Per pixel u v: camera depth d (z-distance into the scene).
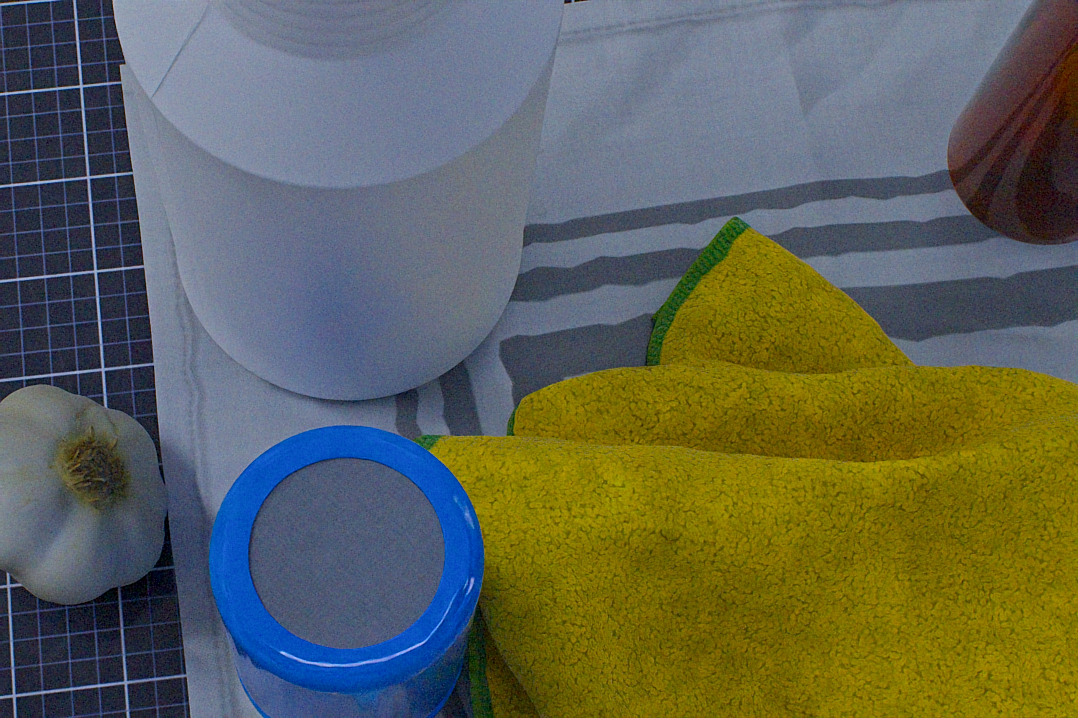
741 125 0.478
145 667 0.437
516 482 0.414
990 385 0.433
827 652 0.422
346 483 0.355
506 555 0.410
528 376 0.455
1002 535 0.417
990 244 0.468
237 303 0.410
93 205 0.473
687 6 0.488
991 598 0.420
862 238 0.467
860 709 0.422
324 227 0.353
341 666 0.344
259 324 0.415
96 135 0.478
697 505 0.410
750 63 0.483
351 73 0.324
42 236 0.470
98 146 0.478
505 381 0.455
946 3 0.488
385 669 0.344
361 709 0.362
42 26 0.488
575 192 0.472
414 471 0.355
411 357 0.430
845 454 0.434
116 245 0.469
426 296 0.397
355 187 0.337
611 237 0.469
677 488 0.411
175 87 0.337
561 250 0.467
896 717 0.420
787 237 0.468
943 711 0.419
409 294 0.392
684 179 0.474
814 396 0.429
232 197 0.352
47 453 0.414
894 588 0.418
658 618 0.417
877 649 0.420
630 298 0.464
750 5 0.488
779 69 0.481
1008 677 0.419
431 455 0.358
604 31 0.486
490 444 0.422
